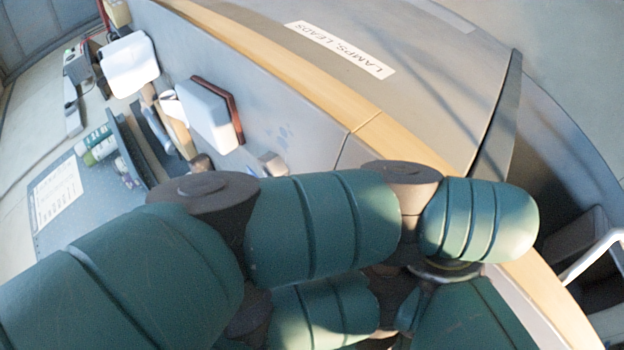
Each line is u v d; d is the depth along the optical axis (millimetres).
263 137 239
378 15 373
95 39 1515
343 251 51
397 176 62
